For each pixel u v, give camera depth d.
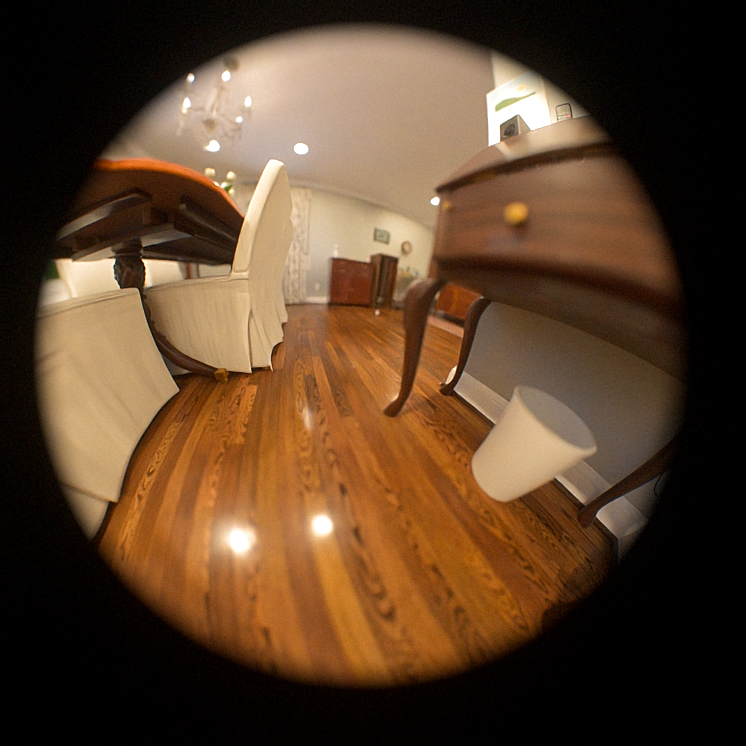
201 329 0.479
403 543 0.193
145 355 0.258
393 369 0.884
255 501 0.228
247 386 0.579
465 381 0.647
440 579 0.116
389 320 2.167
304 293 2.707
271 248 0.628
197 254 0.713
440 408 0.608
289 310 2.155
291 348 0.980
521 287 0.163
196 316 0.448
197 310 0.442
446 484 0.315
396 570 0.144
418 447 0.432
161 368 0.330
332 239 2.538
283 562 0.135
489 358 0.540
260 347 0.640
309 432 0.445
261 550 0.143
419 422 0.532
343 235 2.572
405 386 0.484
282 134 0.729
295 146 0.954
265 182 0.332
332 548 0.179
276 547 0.157
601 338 0.145
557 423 0.232
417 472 0.354
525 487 0.189
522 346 0.406
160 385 0.317
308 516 0.231
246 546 0.139
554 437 0.147
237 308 0.521
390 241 2.961
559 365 0.285
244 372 0.664
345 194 2.156
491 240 0.187
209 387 0.512
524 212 0.109
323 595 0.096
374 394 0.662
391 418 0.543
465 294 2.585
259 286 0.617
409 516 0.247
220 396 0.487
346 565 0.152
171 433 0.274
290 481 0.296
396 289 3.599
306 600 0.083
